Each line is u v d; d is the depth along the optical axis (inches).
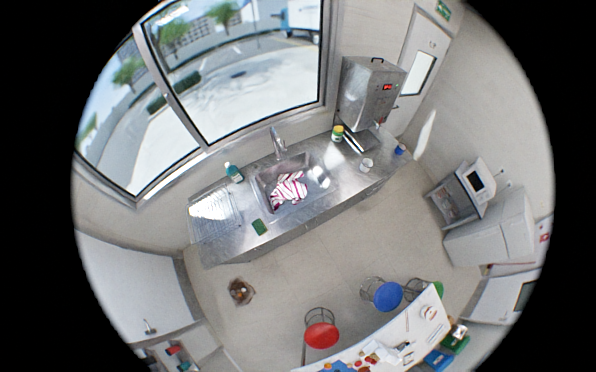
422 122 70.26
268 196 45.10
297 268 61.64
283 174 47.48
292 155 43.41
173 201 33.65
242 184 39.31
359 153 44.35
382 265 61.70
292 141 44.39
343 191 38.83
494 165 35.05
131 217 23.26
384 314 50.44
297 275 60.24
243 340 42.76
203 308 47.85
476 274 50.88
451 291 50.12
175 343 16.24
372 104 30.93
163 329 17.53
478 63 18.42
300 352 42.04
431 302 29.63
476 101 31.71
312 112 37.84
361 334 46.33
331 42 21.11
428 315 24.92
